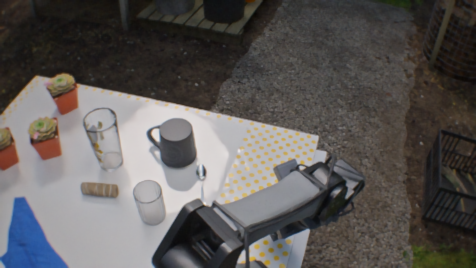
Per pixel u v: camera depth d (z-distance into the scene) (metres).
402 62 2.818
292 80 2.578
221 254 0.454
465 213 1.757
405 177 2.072
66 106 1.172
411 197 1.975
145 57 2.691
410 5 3.528
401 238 1.813
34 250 0.835
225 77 2.567
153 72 2.578
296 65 2.693
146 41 2.830
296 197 0.566
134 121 1.183
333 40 2.946
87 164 1.061
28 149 1.085
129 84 2.487
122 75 2.548
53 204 0.963
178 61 2.668
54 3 3.276
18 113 1.188
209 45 2.802
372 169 2.094
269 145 1.144
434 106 2.498
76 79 2.511
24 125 1.151
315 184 0.595
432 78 2.715
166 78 2.539
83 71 2.571
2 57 2.695
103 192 0.974
